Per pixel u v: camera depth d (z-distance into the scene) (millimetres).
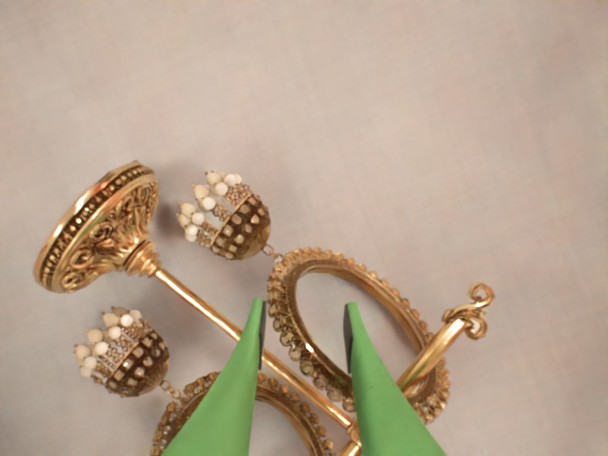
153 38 255
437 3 249
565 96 251
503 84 251
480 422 265
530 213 256
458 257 258
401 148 255
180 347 267
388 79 253
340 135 256
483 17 249
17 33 257
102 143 260
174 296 265
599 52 249
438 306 261
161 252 263
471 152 254
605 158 253
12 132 261
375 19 251
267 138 257
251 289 263
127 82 257
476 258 258
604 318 259
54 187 262
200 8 253
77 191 262
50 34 257
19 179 263
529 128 253
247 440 152
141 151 260
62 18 256
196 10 253
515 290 259
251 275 263
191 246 263
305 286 262
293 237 260
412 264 260
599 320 259
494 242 257
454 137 254
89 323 267
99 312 267
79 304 267
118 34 255
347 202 258
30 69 258
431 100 253
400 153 255
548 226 256
